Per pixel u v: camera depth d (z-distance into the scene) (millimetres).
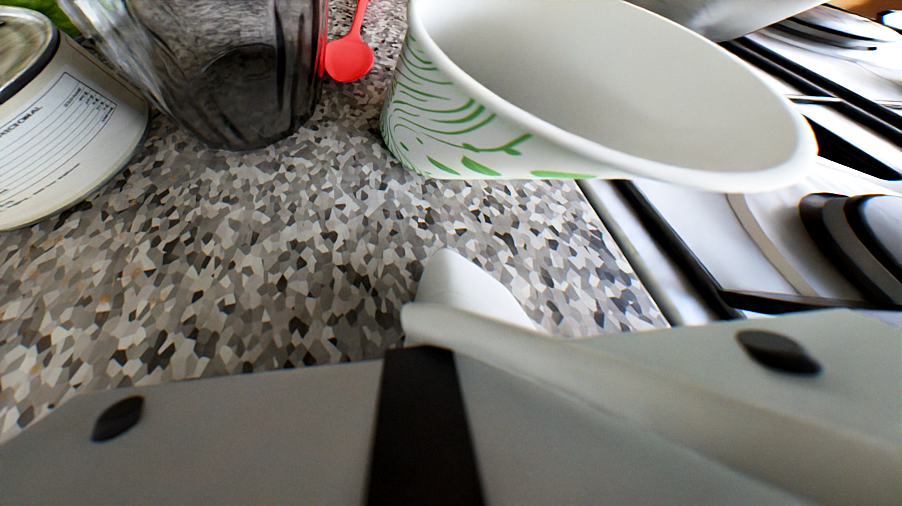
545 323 85
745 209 133
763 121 51
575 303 89
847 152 135
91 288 85
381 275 92
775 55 237
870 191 143
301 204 108
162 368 74
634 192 133
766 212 131
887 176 125
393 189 114
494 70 124
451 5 105
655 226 123
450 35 120
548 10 98
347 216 105
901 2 494
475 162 73
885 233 112
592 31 90
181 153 122
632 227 125
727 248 120
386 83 164
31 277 87
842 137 137
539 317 86
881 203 122
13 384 70
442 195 114
